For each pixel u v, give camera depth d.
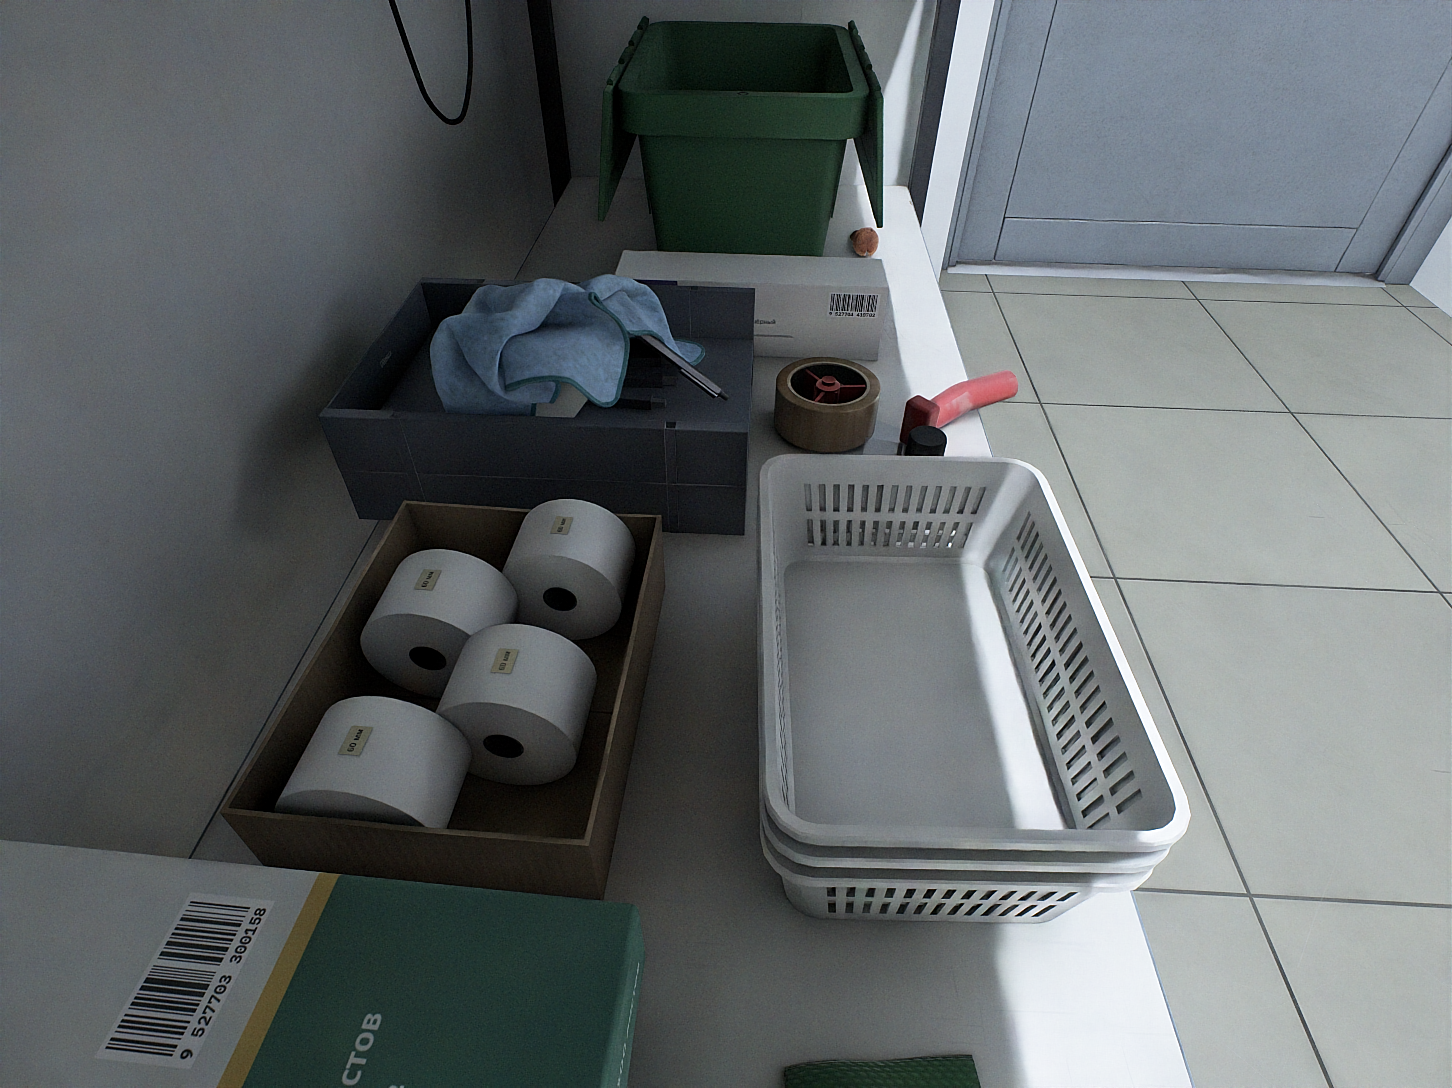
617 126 0.960
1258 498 1.132
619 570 0.577
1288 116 1.464
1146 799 0.397
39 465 0.476
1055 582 0.519
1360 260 1.632
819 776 0.480
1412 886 0.727
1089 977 0.443
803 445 0.790
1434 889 0.725
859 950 0.452
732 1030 0.422
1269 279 1.648
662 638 0.618
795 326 0.904
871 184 0.974
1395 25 1.363
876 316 0.891
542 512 0.587
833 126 0.880
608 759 0.458
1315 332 1.493
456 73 1.079
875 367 0.918
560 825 0.500
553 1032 0.282
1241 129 1.482
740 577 0.668
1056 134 1.504
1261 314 1.543
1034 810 0.466
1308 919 0.704
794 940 0.456
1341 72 1.413
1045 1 1.364
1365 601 0.988
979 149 1.511
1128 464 1.187
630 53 0.994
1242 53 1.401
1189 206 1.579
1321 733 0.846
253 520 0.682
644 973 0.442
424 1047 0.279
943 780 0.479
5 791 0.463
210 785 0.641
